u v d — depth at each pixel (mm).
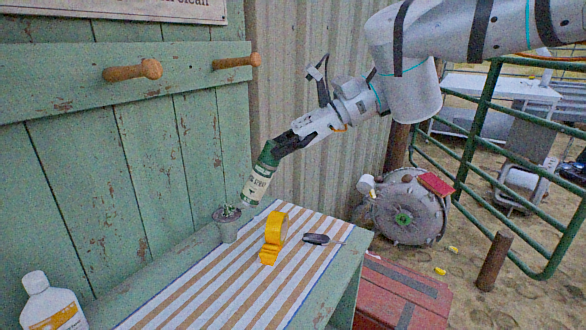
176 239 732
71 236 514
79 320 498
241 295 599
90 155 508
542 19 352
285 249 729
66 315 475
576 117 4923
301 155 1294
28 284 425
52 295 453
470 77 4756
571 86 4787
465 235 2271
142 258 656
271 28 934
